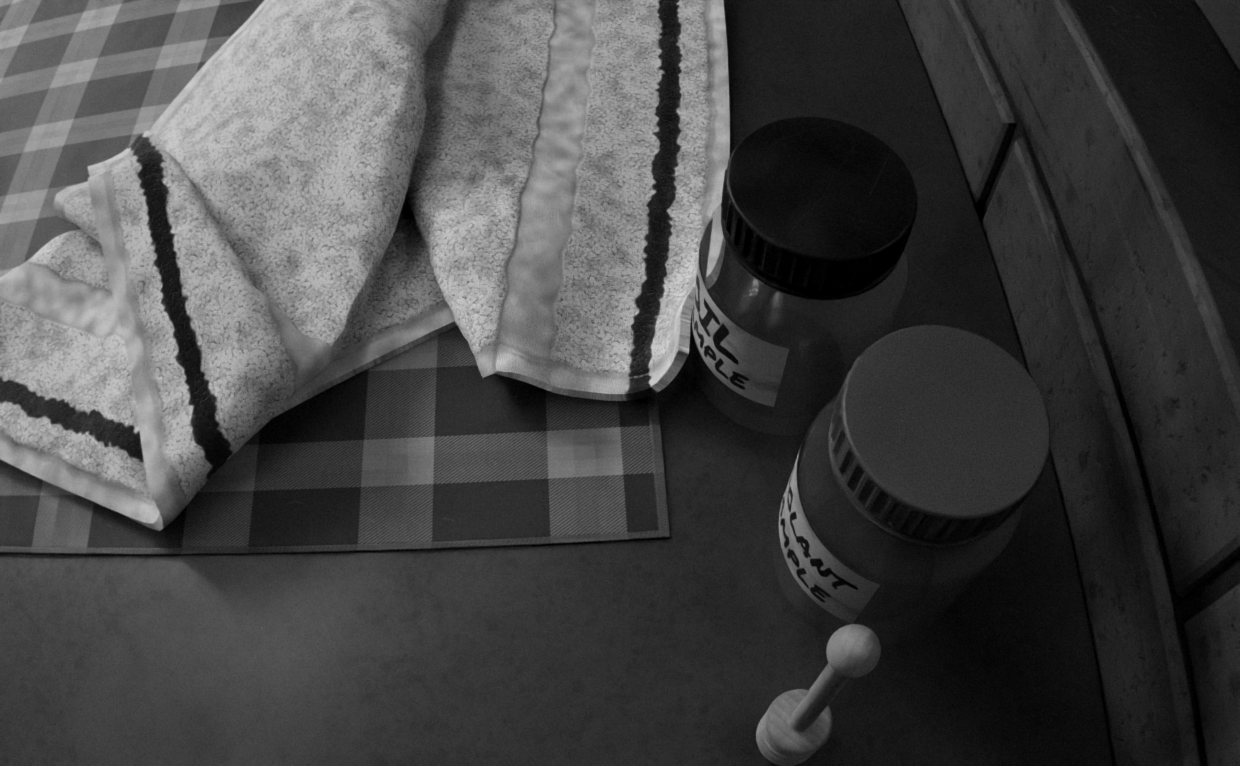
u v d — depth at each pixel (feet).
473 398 1.221
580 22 1.552
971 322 1.273
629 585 1.103
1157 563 0.925
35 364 1.225
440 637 1.074
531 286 1.238
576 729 1.021
